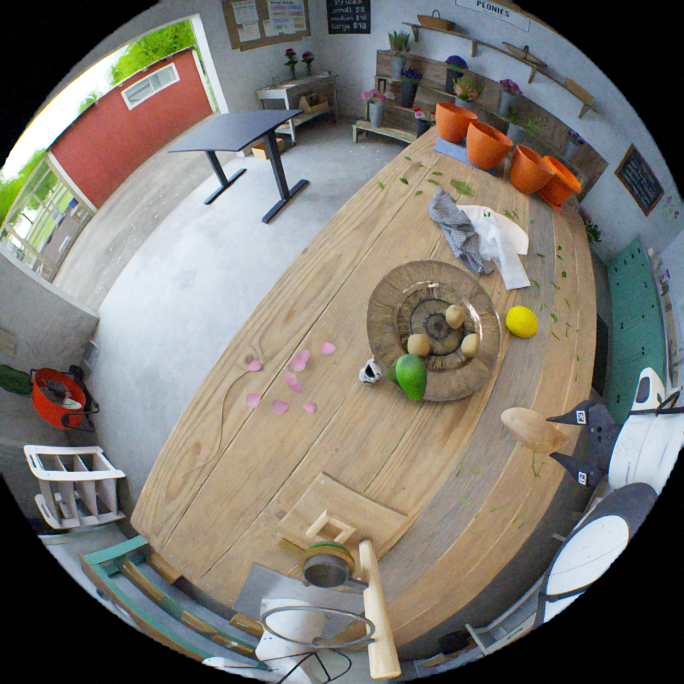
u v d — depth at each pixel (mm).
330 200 1824
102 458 1012
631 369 788
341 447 410
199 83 2358
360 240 568
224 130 1190
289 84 1520
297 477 390
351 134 2293
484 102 1337
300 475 392
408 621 190
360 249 558
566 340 449
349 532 312
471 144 619
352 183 1901
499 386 429
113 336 1491
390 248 557
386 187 641
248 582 268
